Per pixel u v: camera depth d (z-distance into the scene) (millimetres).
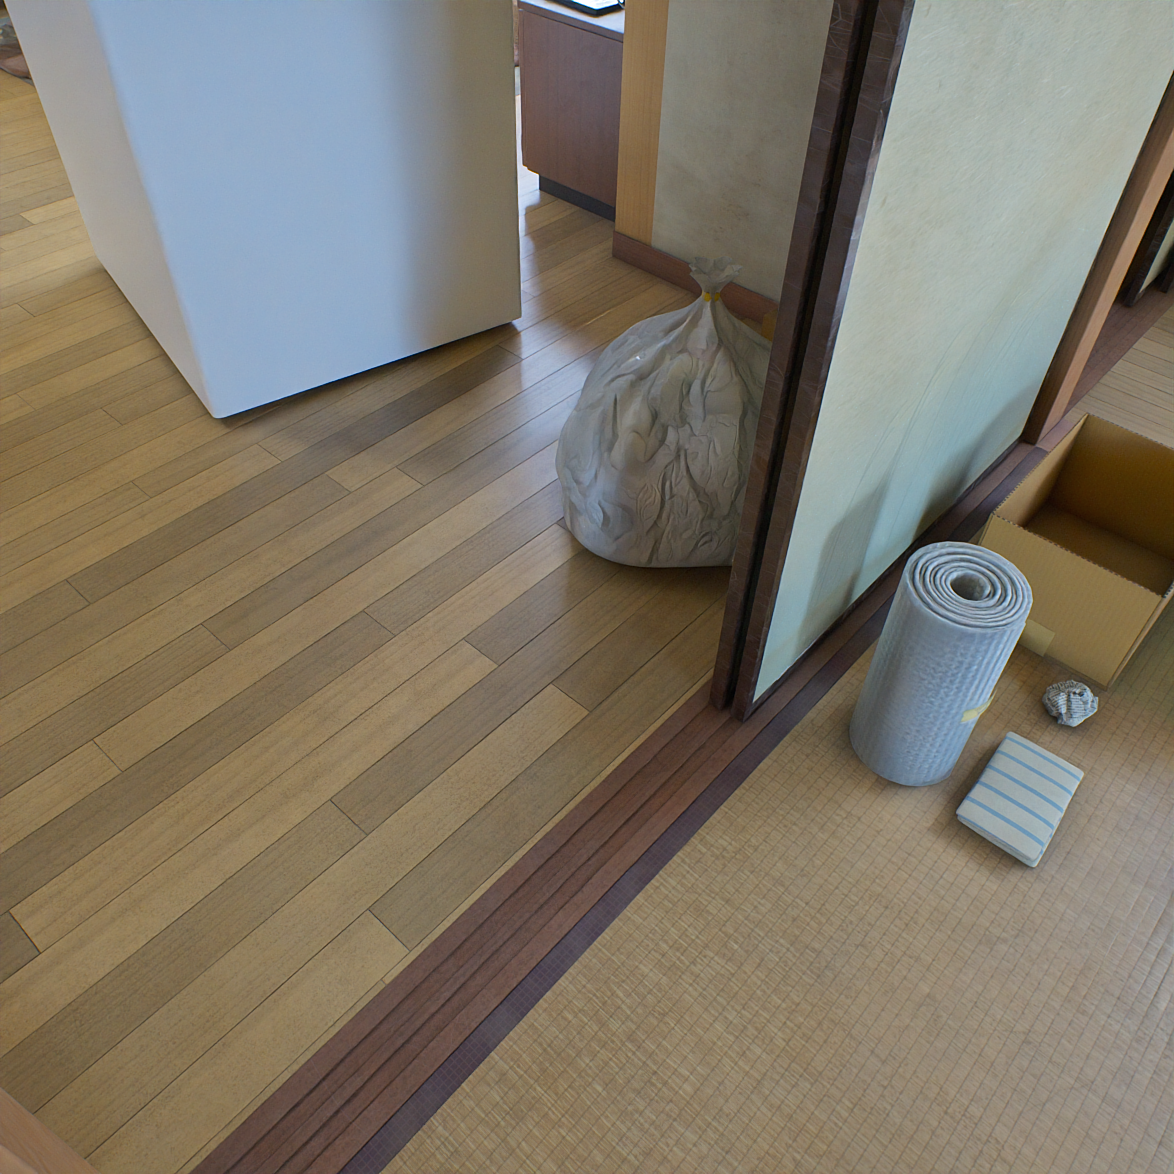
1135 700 1401
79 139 1754
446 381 1902
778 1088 1030
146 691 1366
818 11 1660
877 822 1252
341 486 1678
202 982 1090
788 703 1381
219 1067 1030
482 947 1125
